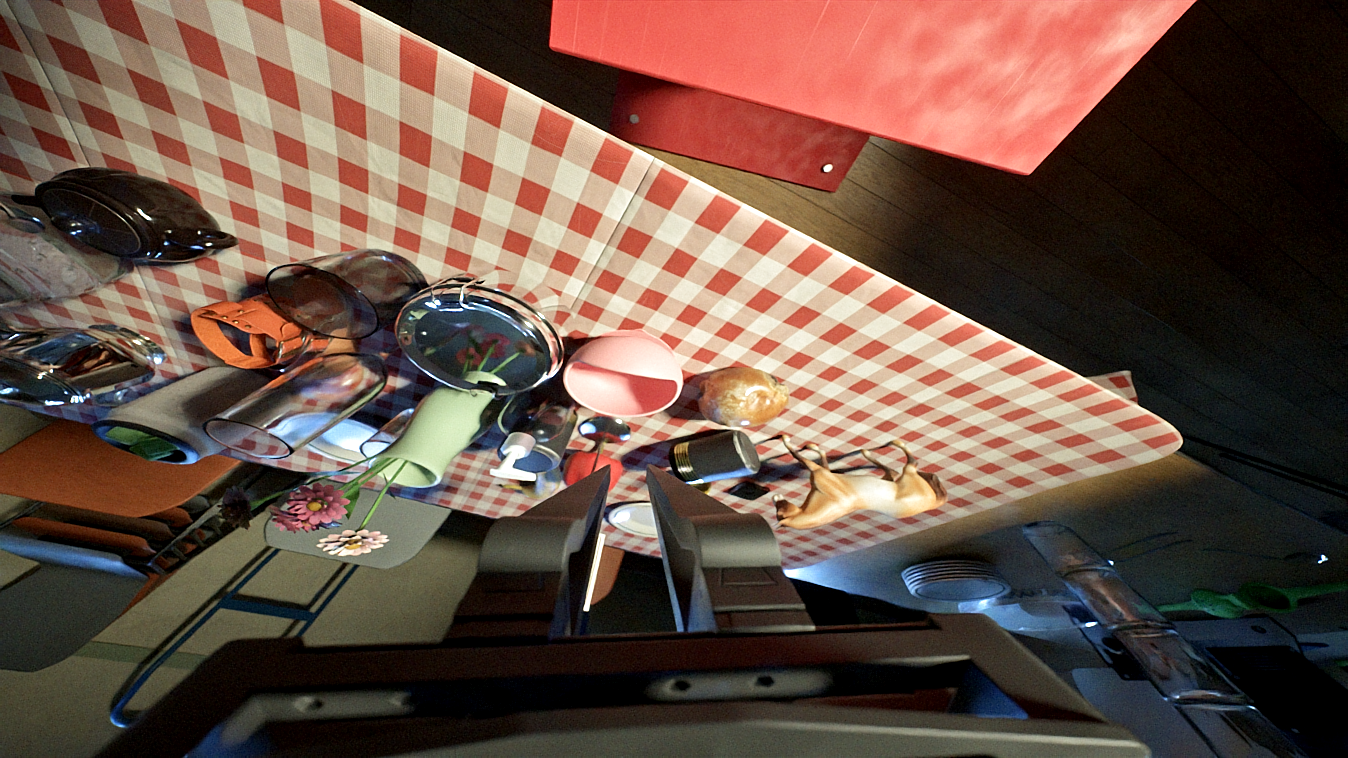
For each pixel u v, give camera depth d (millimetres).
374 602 1892
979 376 399
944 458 520
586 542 126
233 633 1614
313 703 62
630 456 577
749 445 493
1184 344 1103
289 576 1836
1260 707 770
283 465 653
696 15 276
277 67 253
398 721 72
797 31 278
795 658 66
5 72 273
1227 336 1074
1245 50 666
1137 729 858
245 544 1862
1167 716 853
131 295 418
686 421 505
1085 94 291
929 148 324
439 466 353
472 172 293
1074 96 292
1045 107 298
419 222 331
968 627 74
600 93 778
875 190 871
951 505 589
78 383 408
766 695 67
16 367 376
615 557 1173
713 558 87
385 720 74
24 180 331
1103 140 773
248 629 1641
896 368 405
